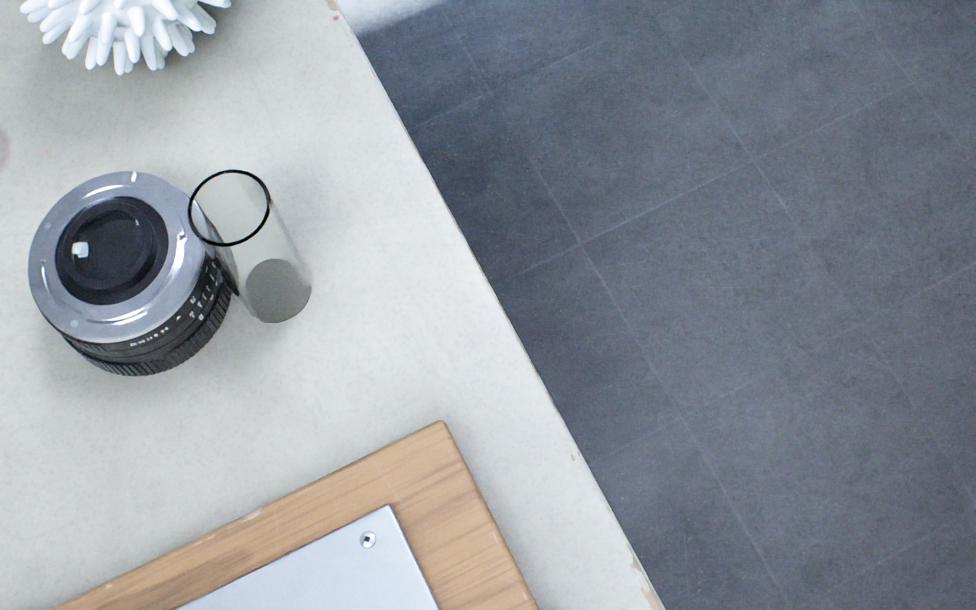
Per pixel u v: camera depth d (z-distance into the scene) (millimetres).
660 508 1190
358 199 397
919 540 1159
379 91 413
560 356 1259
